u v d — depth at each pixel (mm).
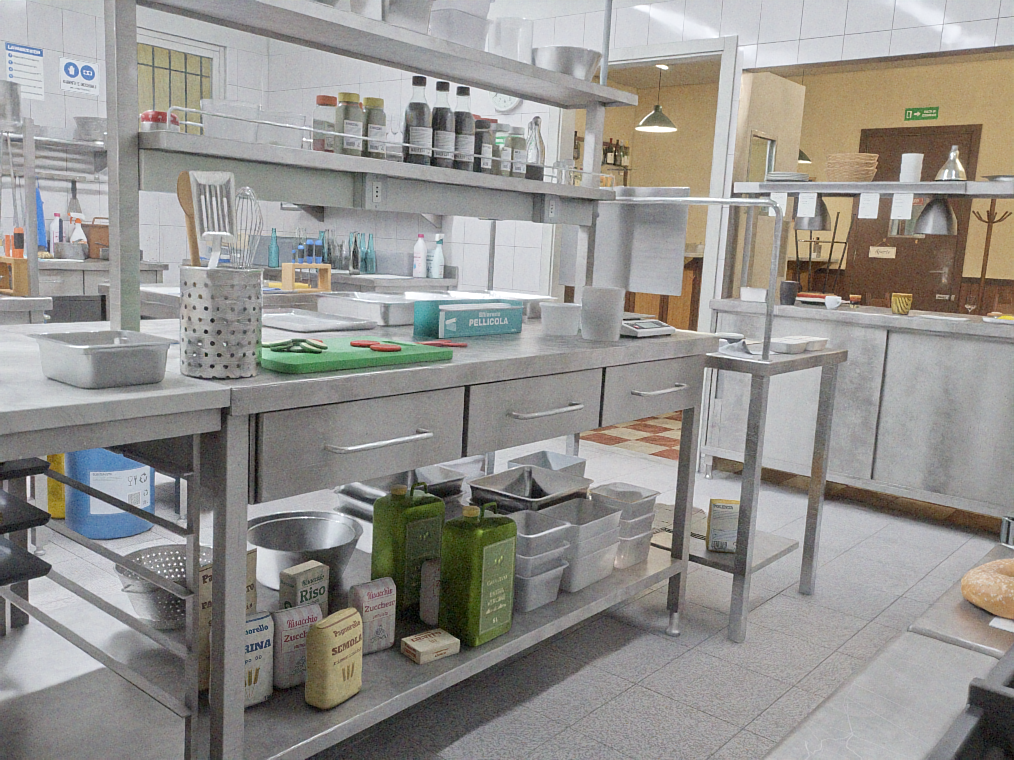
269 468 1474
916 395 3906
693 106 10016
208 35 6340
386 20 2019
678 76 9597
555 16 5055
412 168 2066
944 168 3982
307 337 2052
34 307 2942
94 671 1845
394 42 2050
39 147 5600
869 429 4022
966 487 3810
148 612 2016
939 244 8531
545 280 5225
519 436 1969
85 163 5819
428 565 2118
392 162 2019
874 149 8835
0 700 1724
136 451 1528
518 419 1958
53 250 5639
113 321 1701
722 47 4425
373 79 6028
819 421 3026
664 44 4622
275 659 1799
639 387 2326
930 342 3853
